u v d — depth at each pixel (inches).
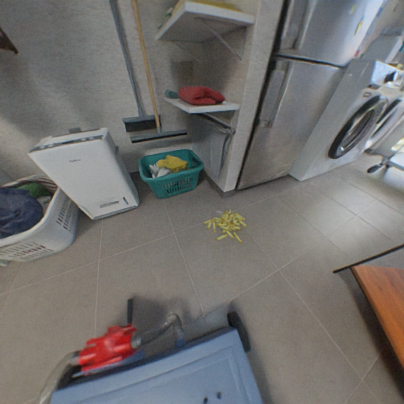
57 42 20.86
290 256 27.32
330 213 35.79
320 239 30.04
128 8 21.49
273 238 30.41
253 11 14.45
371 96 27.68
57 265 25.64
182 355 12.83
